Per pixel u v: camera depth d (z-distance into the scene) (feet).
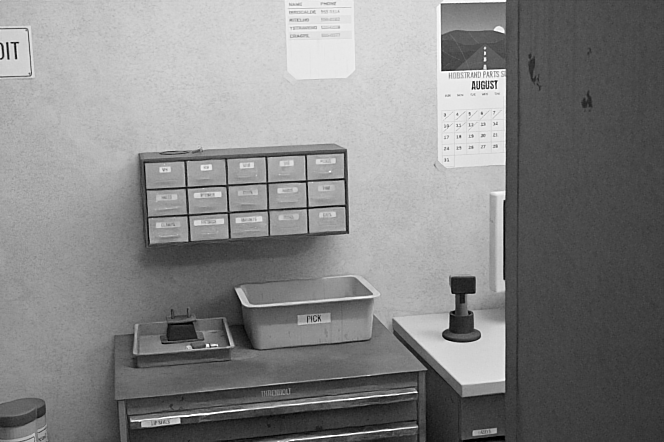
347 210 9.298
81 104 9.183
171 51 9.275
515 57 3.360
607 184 2.786
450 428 8.511
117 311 9.561
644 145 2.577
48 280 9.377
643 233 2.610
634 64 2.601
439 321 9.938
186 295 9.676
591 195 2.886
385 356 8.673
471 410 8.247
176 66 9.307
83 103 9.185
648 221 2.581
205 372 8.380
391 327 10.175
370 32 9.639
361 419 8.267
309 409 8.051
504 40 9.930
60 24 9.032
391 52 9.714
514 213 3.454
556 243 3.141
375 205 9.930
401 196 9.972
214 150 9.378
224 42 9.363
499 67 9.964
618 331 2.777
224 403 7.996
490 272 9.581
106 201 9.372
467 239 10.194
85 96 9.179
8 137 9.095
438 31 9.774
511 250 3.502
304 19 9.481
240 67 9.432
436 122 9.924
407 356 8.656
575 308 3.036
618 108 2.698
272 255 9.792
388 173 9.905
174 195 8.931
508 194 3.497
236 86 9.453
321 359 8.639
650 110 2.537
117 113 9.263
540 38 3.162
